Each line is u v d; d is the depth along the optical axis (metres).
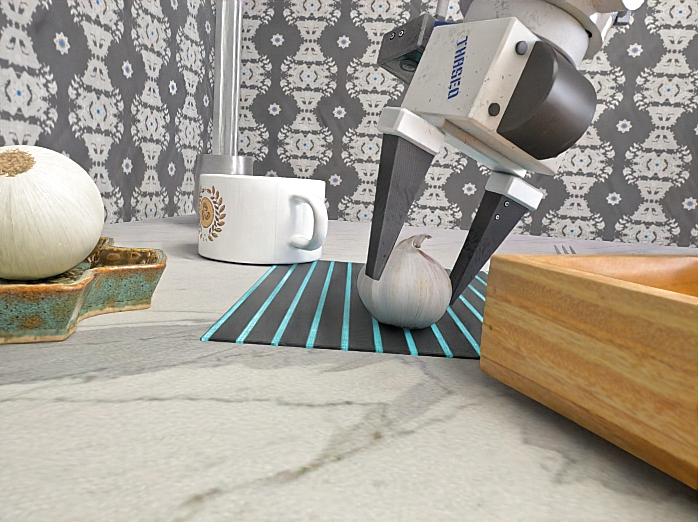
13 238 0.278
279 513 0.121
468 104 0.231
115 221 0.718
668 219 0.952
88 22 0.627
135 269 0.273
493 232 0.289
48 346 0.220
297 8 0.998
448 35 0.257
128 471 0.134
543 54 0.228
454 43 0.252
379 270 0.260
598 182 0.961
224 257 0.452
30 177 0.283
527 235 0.985
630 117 0.937
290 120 1.030
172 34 0.829
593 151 0.955
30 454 0.138
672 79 0.919
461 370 0.225
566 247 0.801
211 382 0.194
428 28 0.305
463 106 0.234
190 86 0.906
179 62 0.860
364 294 0.271
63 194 0.291
